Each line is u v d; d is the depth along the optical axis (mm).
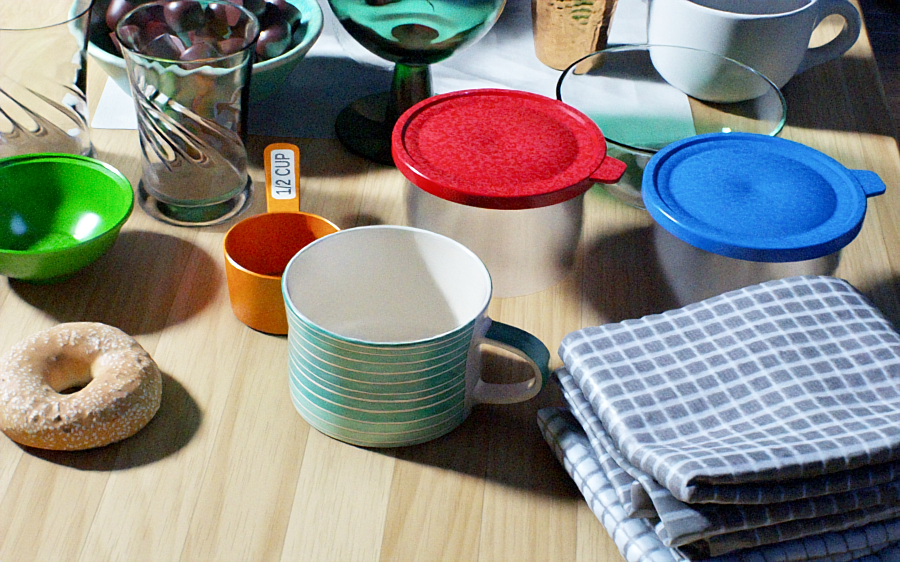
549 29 1172
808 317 845
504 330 849
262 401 880
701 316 848
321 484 830
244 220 945
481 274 870
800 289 863
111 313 936
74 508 808
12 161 985
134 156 1073
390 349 814
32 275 927
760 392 800
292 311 833
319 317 904
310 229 957
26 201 990
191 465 837
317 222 953
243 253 953
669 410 794
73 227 987
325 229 951
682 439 779
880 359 819
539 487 835
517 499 827
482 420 875
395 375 826
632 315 957
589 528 813
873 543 779
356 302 915
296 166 995
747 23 1099
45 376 854
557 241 1015
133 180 1049
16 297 945
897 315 968
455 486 833
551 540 805
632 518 767
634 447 773
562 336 938
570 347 836
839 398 795
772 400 795
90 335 875
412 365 823
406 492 828
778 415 785
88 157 989
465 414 870
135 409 842
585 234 1023
